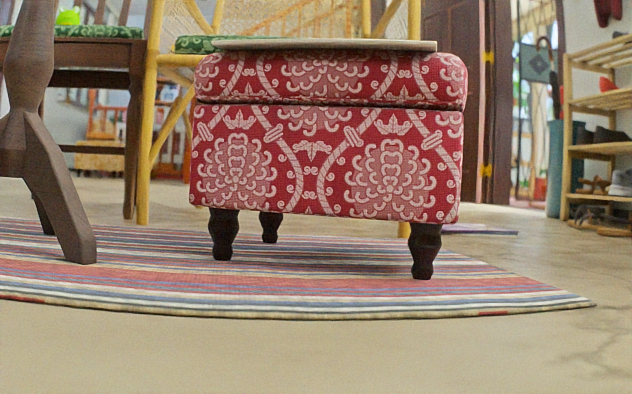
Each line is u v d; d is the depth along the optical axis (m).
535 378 0.311
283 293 0.539
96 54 1.175
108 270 0.577
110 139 4.774
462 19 3.648
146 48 1.196
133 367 0.307
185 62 1.102
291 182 0.659
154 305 0.446
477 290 0.585
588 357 0.344
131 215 1.212
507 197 3.488
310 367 0.338
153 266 0.630
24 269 0.524
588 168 2.272
